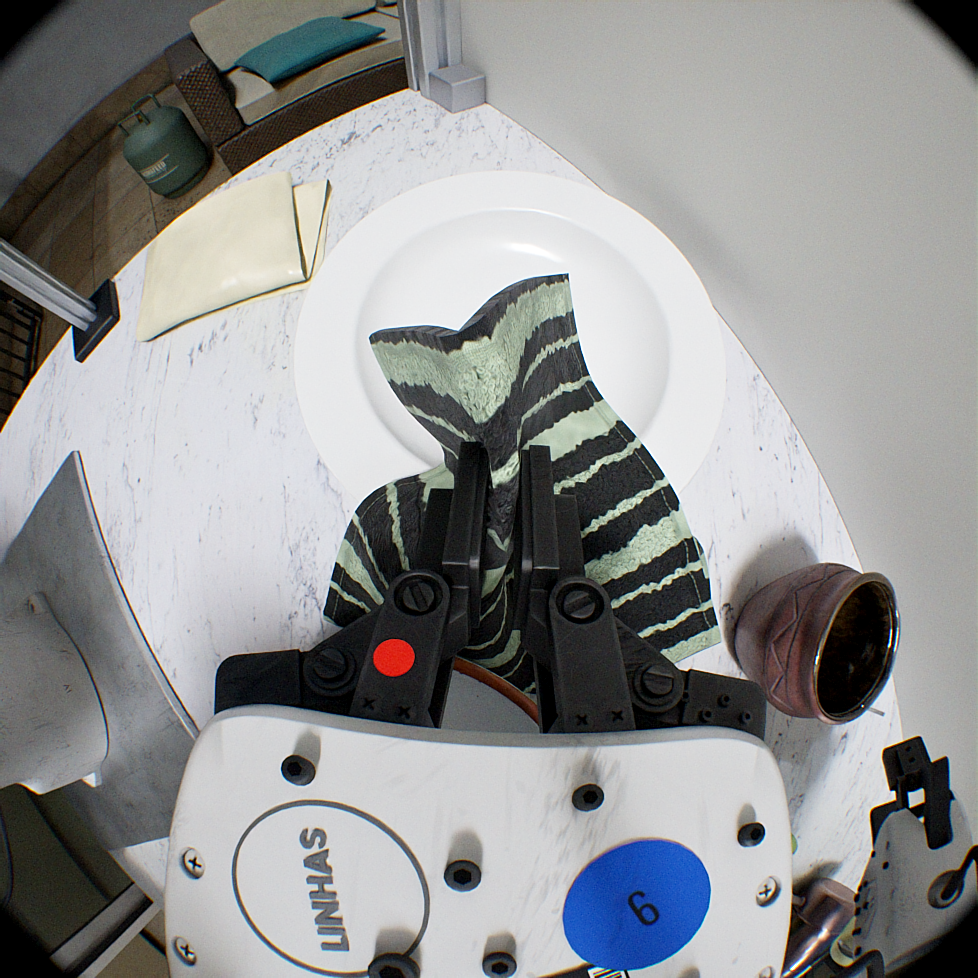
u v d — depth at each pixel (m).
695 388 0.208
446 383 0.113
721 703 0.066
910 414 0.141
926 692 0.174
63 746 0.151
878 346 0.143
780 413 0.244
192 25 0.495
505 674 0.190
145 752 0.201
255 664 0.072
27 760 0.109
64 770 0.147
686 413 0.207
